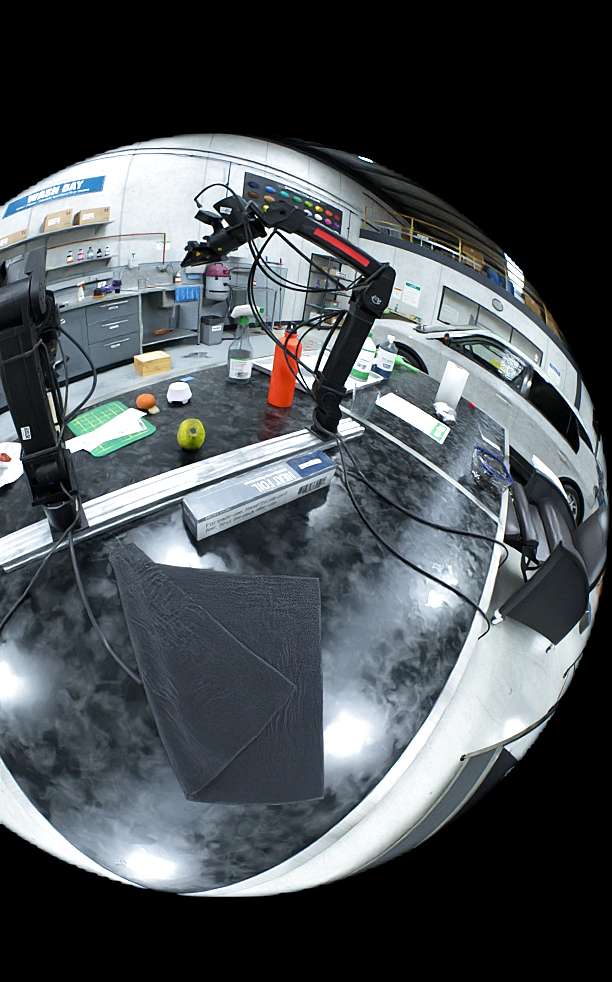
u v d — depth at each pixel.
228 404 0.861
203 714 0.326
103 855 0.141
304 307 5.178
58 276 2.257
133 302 2.636
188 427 0.636
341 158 1.659
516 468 2.188
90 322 2.480
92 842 0.159
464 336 2.035
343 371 0.589
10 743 0.246
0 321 0.217
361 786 0.251
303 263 4.335
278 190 2.697
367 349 1.015
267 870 0.150
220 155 1.656
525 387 1.667
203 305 3.860
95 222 1.820
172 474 0.590
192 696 0.342
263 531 0.548
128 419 0.773
